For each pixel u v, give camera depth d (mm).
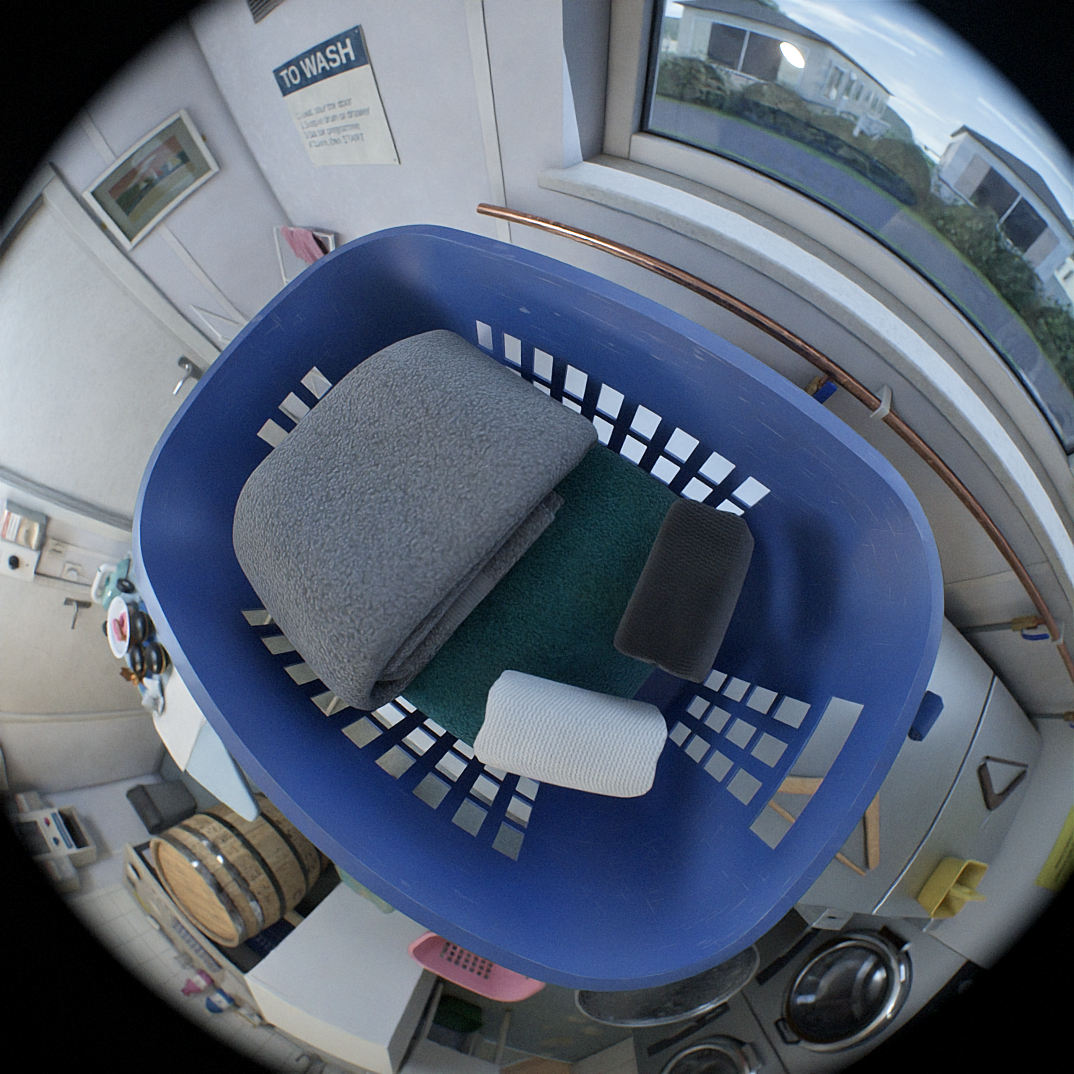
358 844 128
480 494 182
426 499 183
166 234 492
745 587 348
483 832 193
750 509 281
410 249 254
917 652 146
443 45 213
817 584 256
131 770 973
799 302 374
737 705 280
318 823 124
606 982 92
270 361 249
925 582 157
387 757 1447
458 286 273
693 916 130
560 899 157
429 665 216
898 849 324
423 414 195
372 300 293
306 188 659
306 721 188
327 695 1528
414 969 674
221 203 593
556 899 156
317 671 167
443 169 471
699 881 157
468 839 179
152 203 368
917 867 292
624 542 236
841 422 183
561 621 222
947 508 412
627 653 163
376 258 258
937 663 438
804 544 260
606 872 191
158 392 832
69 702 562
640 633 162
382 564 168
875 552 198
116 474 774
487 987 585
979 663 423
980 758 351
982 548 386
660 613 163
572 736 146
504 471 185
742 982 408
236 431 252
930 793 354
